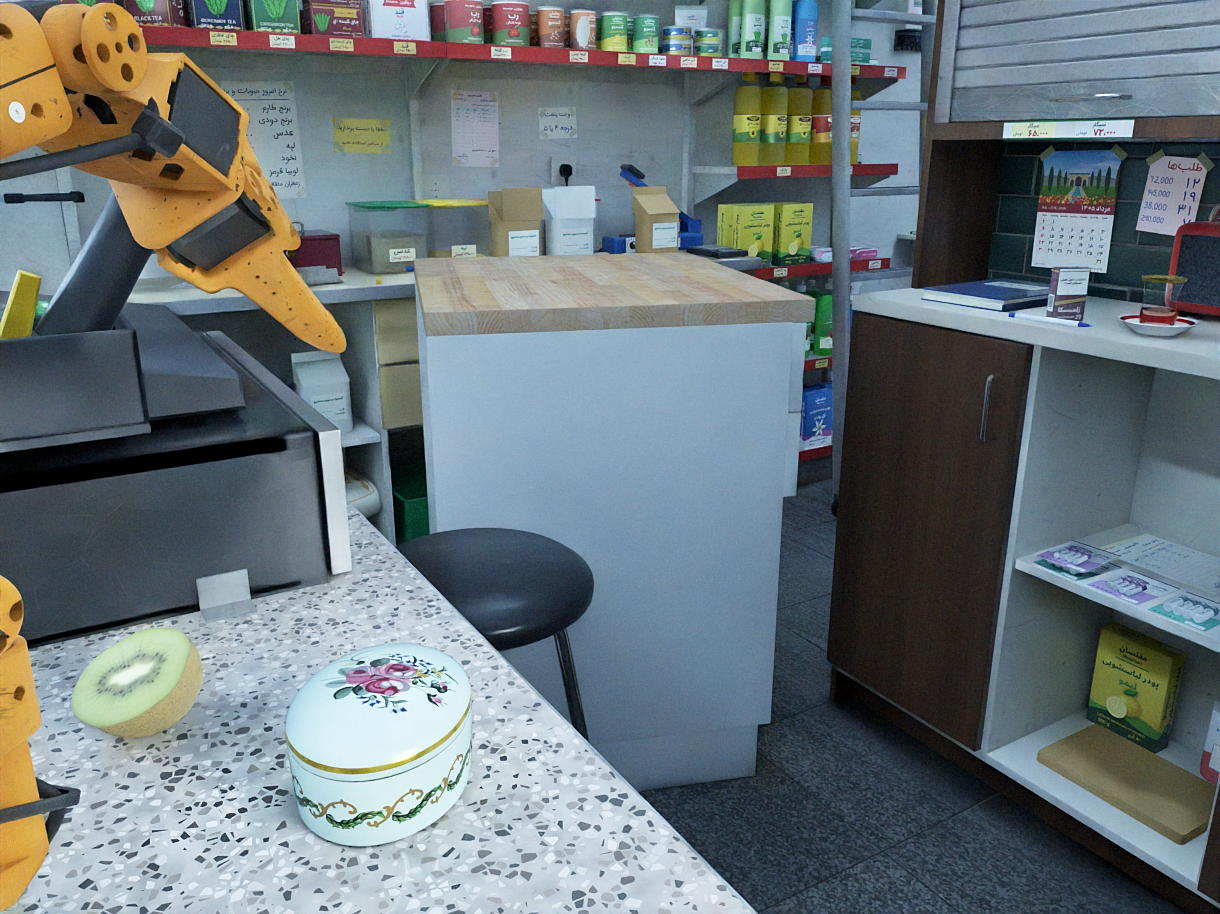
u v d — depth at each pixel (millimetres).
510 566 1345
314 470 621
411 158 2745
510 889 380
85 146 290
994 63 1736
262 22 2256
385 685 423
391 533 2608
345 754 391
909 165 3788
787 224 3203
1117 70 1551
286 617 599
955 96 1816
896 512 1877
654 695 1800
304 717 411
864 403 1905
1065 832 1741
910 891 1611
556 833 411
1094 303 1775
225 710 500
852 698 2170
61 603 563
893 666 1949
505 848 402
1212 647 1423
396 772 394
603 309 1566
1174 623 1466
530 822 417
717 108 3249
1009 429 1628
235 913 368
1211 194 1649
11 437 504
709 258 2931
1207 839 1464
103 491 559
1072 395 1653
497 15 2563
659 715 1815
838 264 3026
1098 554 1666
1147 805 1635
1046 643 1812
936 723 1873
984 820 1779
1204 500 1723
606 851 400
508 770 452
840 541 2026
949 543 1776
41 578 554
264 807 427
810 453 3497
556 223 2626
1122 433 1762
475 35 2525
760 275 3170
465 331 1530
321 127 2638
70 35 279
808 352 3414
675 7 2964
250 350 2692
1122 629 1846
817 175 3186
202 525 593
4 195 2199
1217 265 1553
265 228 373
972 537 1729
